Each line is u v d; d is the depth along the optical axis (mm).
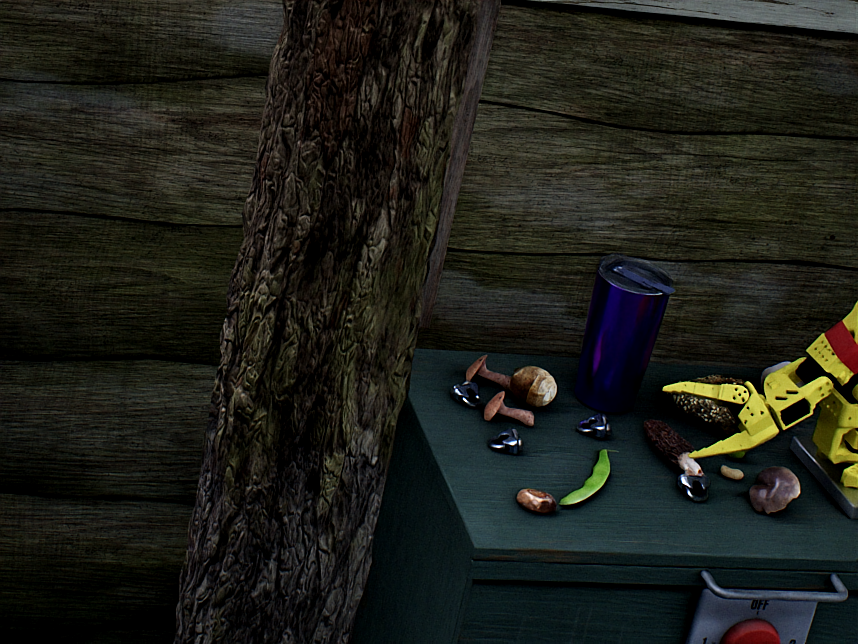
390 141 1660
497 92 2545
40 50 2416
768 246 2698
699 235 2673
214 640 1824
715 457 2440
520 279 2656
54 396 2592
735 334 2744
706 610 2271
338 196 1677
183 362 2613
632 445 2433
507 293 2659
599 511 2286
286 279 1711
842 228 2712
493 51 2528
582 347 2503
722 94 2606
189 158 2505
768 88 2616
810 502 2380
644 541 2245
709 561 2245
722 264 2708
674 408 2534
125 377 2603
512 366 2564
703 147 2638
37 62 2419
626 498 2321
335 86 1648
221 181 2521
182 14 2436
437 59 1648
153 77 2452
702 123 2612
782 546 2282
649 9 2495
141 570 2703
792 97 2627
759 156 2658
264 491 1766
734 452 2341
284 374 1733
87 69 2433
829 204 2698
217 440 1795
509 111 2571
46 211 2495
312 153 1677
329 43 1640
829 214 2702
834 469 2423
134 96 2469
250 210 1757
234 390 1765
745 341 2750
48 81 2431
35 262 2520
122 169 2492
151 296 2563
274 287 1721
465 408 2448
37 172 2472
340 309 1713
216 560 1812
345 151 1663
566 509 2278
